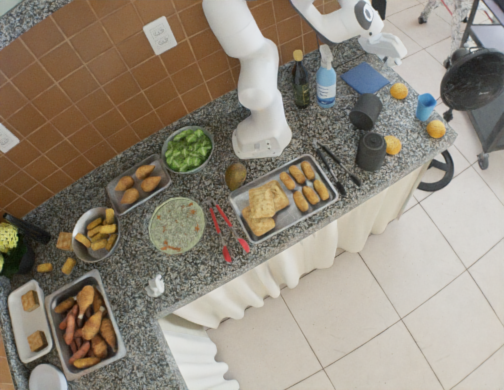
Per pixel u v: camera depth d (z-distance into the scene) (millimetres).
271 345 1855
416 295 1806
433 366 1615
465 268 1800
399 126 1211
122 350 989
